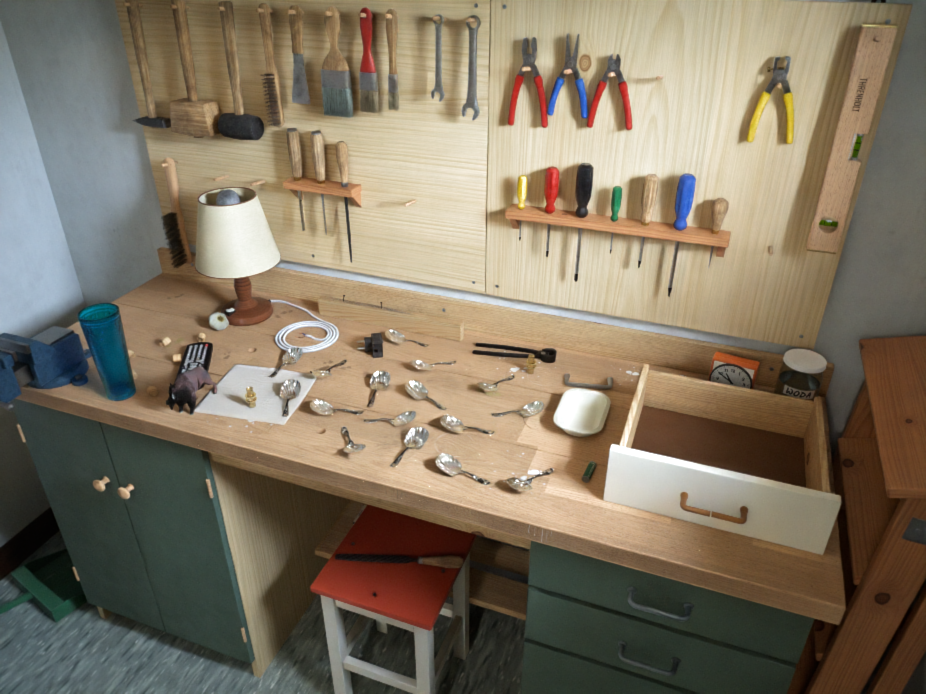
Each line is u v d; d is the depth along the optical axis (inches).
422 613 62.07
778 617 46.23
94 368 66.05
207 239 67.67
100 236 85.95
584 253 63.63
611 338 66.74
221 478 63.14
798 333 60.14
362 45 61.85
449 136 62.95
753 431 57.16
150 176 78.68
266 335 71.21
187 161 74.66
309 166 69.60
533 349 67.93
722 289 60.69
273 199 73.02
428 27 59.08
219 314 71.91
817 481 47.94
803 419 55.66
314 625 81.92
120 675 76.55
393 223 69.25
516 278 67.28
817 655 51.69
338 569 66.27
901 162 52.35
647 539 47.80
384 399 61.73
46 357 61.71
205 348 67.56
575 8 54.41
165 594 73.37
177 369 65.88
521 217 62.01
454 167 64.18
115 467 65.56
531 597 53.75
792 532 46.53
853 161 50.80
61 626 81.86
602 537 47.96
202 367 60.98
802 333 60.02
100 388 63.24
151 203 80.50
